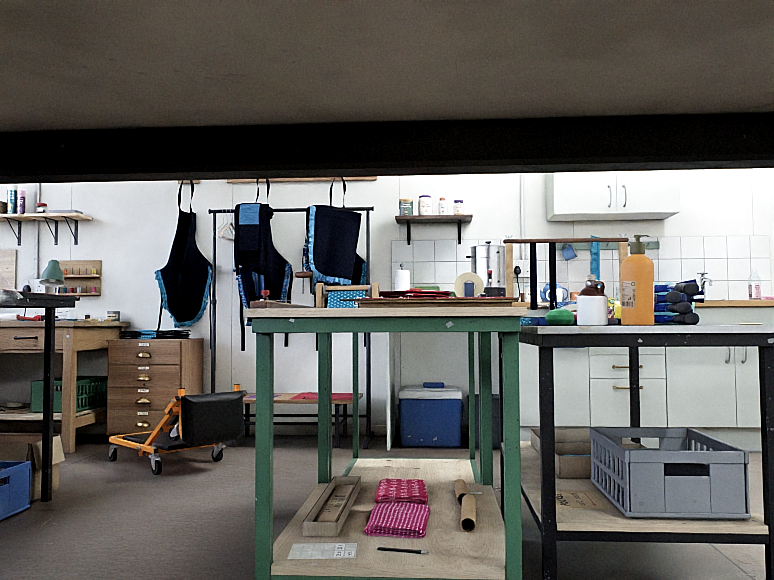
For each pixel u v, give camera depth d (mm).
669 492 1693
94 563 2216
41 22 370
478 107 518
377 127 551
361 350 4801
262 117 540
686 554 2275
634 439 2792
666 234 4691
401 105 512
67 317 4220
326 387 2211
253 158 557
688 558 2236
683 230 4684
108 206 4988
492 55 418
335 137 553
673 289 1917
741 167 556
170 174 572
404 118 545
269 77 453
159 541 2440
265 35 388
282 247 4879
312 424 4499
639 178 4423
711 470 1688
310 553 1518
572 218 4642
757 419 4046
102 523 2666
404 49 408
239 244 4545
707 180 4689
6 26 374
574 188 4450
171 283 4749
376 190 4851
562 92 485
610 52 414
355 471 2813
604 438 1910
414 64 432
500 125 543
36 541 2447
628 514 1695
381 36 390
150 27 377
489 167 552
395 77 454
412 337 4780
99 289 4952
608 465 1891
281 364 4837
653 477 1698
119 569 2161
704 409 4070
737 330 1622
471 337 3079
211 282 4885
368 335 4498
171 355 4442
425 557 1490
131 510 2853
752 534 1641
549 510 1675
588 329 1647
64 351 4171
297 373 4825
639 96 495
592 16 366
